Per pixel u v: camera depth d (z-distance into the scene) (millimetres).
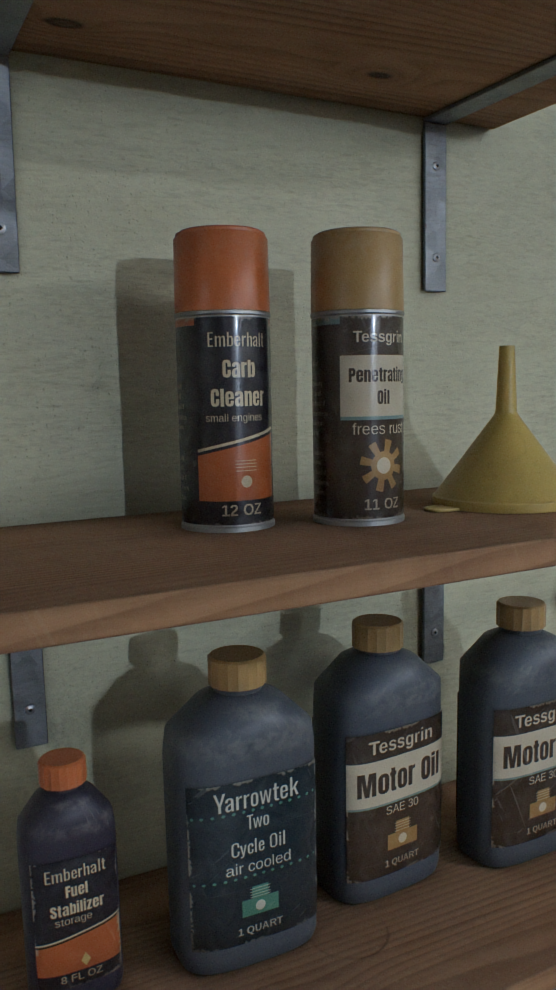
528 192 788
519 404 812
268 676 713
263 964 562
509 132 770
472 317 773
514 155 775
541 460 624
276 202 667
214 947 545
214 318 529
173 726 551
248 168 652
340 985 540
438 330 756
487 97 659
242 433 541
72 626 372
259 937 557
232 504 545
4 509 594
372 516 561
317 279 556
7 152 563
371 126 700
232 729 529
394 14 517
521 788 660
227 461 541
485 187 764
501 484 611
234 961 552
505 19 526
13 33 522
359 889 621
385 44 563
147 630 389
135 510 640
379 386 551
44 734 620
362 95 662
